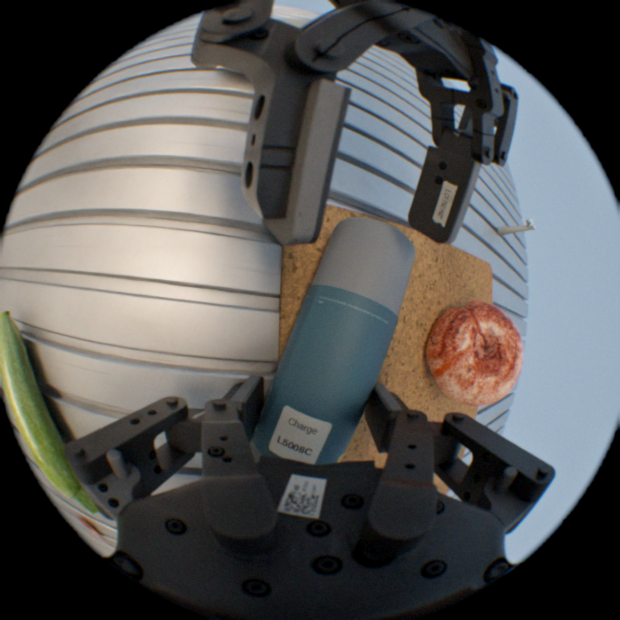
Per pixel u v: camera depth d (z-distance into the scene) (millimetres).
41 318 67
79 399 90
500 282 294
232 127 123
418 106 195
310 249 140
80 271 84
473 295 223
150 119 90
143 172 96
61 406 73
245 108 117
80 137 60
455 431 66
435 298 191
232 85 108
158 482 50
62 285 78
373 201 163
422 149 191
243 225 130
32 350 60
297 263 138
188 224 123
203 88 100
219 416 71
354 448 164
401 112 184
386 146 176
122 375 100
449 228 74
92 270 88
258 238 143
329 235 145
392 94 175
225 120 114
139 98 75
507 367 137
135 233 100
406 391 182
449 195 69
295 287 138
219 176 117
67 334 80
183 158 107
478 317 162
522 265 334
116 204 91
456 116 242
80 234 81
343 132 150
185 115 100
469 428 64
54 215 66
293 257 136
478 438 56
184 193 110
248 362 144
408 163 180
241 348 130
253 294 141
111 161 84
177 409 69
